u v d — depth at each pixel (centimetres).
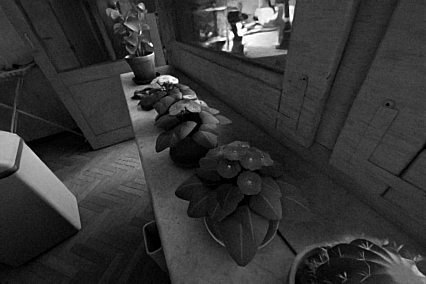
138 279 96.0
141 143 43.0
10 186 86.4
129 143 197.9
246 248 15.6
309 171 31.2
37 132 209.6
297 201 18.0
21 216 95.0
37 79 185.3
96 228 121.7
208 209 18.0
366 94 19.5
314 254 16.4
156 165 36.4
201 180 21.5
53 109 204.8
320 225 23.9
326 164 29.4
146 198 137.2
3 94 179.9
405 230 22.2
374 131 19.9
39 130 209.5
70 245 114.3
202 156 34.9
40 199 97.1
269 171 20.2
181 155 34.8
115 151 188.8
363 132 21.1
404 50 15.8
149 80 76.6
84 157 185.9
